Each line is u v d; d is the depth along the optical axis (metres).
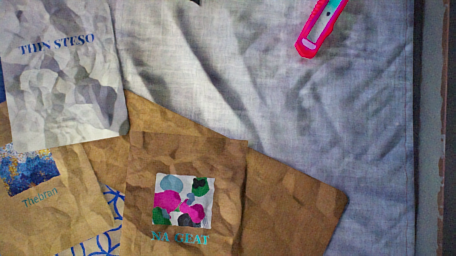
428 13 0.412
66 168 0.419
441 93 0.380
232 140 0.420
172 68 0.426
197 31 0.428
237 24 0.428
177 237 0.417
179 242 0.417
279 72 0.425
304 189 0.419
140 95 0.426
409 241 0.418
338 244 0.419
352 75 0.425
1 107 0.423
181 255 0.417
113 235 0.418
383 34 0.426
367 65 0.425
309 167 0.422
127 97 0.424
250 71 0.426
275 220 0.419
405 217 0.419
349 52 0.426
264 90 0.425
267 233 0.418
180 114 0.425
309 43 0.415
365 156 0.422
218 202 0.418
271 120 0.424
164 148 0.421
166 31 0.428
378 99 0.424
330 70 0.425
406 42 0.426
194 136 0.421
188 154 0.420
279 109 0.424
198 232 0.418
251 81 0.425
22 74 0.424
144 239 0.416
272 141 0.423
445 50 0.377
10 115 0.422
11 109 0.422
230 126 0.424
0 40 0.427
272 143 0.423
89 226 0.417
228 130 0.424
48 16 0.428
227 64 0.426
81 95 0.423
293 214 0.419
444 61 0.377
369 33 0.426
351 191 0.420
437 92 0.387
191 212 0.418
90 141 0.422
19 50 0.426
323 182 0.420
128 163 0.420
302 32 0.416
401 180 0.420
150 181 0.420
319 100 0.424
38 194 0.418
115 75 0.424
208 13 0.428
